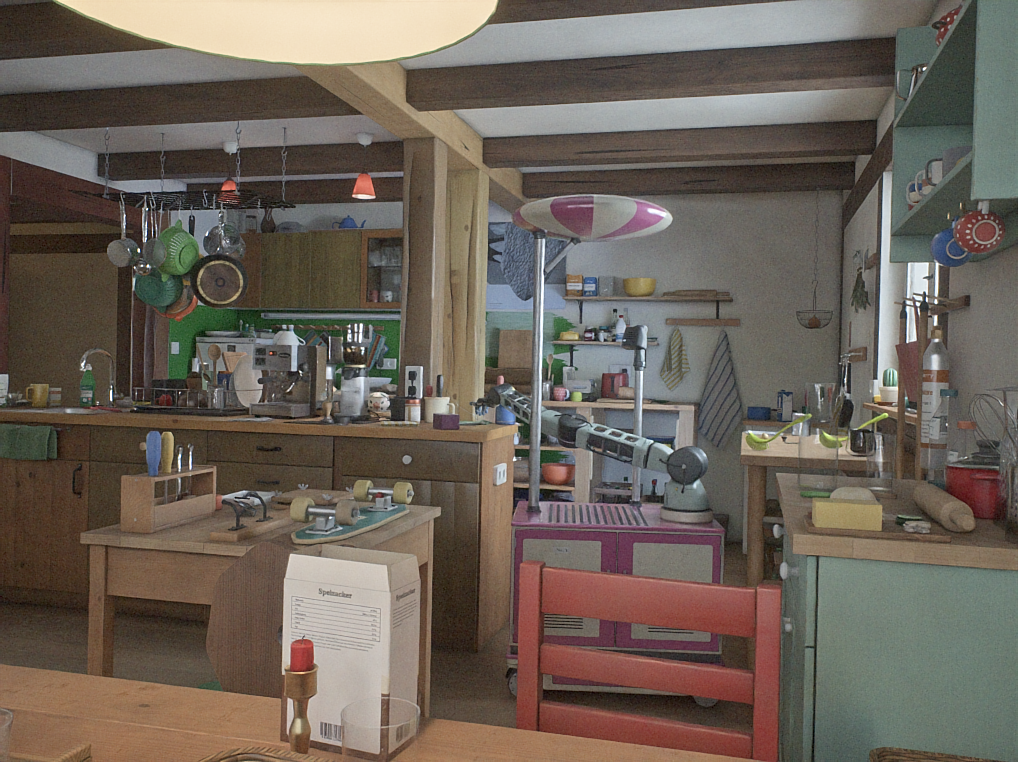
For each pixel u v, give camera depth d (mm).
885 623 1575
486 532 3741
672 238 6292
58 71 4008
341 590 962
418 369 4279
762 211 6139
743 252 6171
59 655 3533
